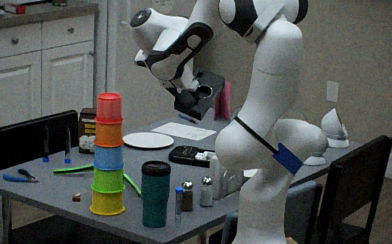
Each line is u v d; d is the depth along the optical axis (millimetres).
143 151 3525
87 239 3440
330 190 3238
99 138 2881
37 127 3519
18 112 5081
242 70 6151
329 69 5795
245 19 2293
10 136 3430
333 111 3665
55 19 5161
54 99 5276
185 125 3852
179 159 3408
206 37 2512
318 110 5891
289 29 2293
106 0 5368
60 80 5282
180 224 2892
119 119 2876
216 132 3786
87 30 5372
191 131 3779
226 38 6174
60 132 3603
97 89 5528
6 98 4995
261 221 2425
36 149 3523
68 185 3161
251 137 2344
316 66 5842
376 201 3604
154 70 2642
